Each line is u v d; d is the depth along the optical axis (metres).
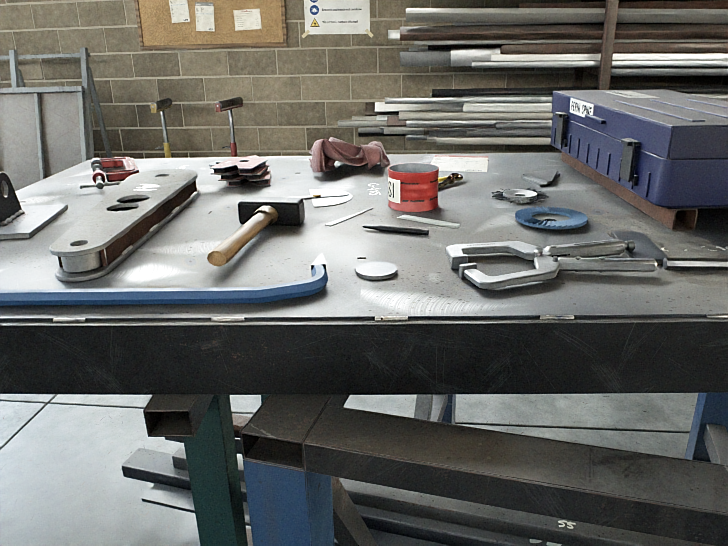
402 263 0.914
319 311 0.760
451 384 0.762
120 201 1.140
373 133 4.444
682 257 0.914
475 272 0.832
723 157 0.974
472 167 1.551
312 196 1.286
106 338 0.752
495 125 4.049
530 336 0.735
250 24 4.711
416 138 4.203
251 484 0.730
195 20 4.744
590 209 1.170
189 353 0.756
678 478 0.614
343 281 0.851
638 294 0.790
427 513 1.360
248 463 0.719
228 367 0.762
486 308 0.759
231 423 0.944
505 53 3.830
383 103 4.250
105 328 0.747
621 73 3.695
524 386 0.761
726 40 3.650
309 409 0.744
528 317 0.739
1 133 4.741
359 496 1.400
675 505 0.579
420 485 0.657
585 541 1.267
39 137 4.681
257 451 0.729
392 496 1.382
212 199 1.299
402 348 0.746
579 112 1.363
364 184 1.400
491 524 1.320
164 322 0.748
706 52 3.693
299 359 0.755
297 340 0.745
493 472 0.630
